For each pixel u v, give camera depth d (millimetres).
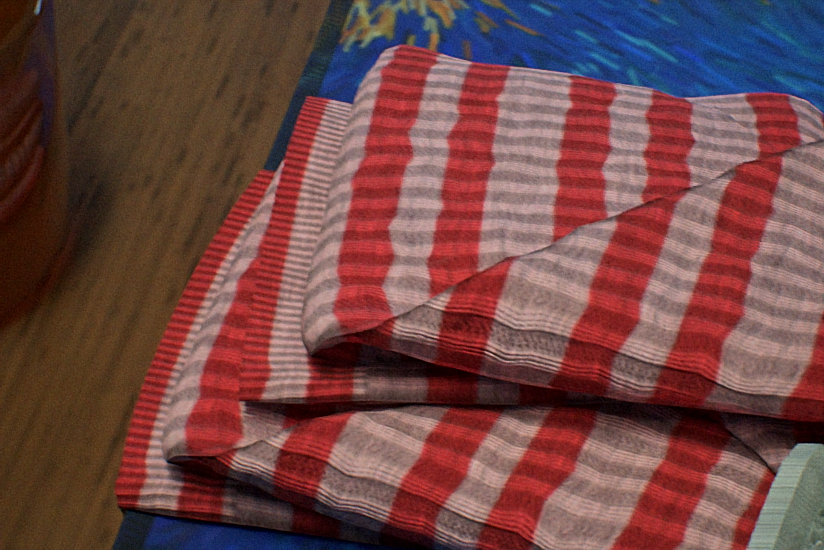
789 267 295
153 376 325
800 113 351
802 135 344
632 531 275
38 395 330
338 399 297
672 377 279
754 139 334
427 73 349
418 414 295
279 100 391
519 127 333
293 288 318
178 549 301
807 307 287
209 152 379
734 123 339
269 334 309
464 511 282
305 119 354
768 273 293
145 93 395
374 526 289
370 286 299
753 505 279
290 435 289
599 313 282
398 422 293
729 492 280
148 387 323
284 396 298
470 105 339
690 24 404
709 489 280
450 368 300
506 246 306
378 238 308
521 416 295
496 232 309
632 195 316
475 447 288
